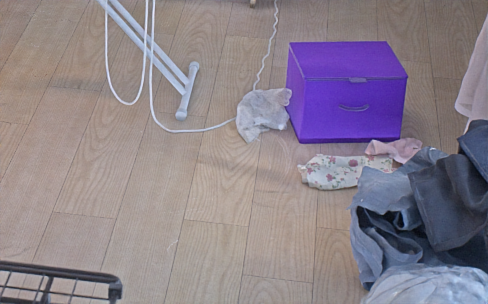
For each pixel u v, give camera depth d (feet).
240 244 11.669
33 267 6.644
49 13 16.378
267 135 13.530
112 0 14.180
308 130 13.303
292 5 16.706
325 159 12.785
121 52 15.346
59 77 14.718
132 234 11.797
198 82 14.643
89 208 12.192
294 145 13.343
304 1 16.832
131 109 14.026
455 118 13.925
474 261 11.076
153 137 13.462
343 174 12.607
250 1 16.726
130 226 11.918
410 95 14.410
